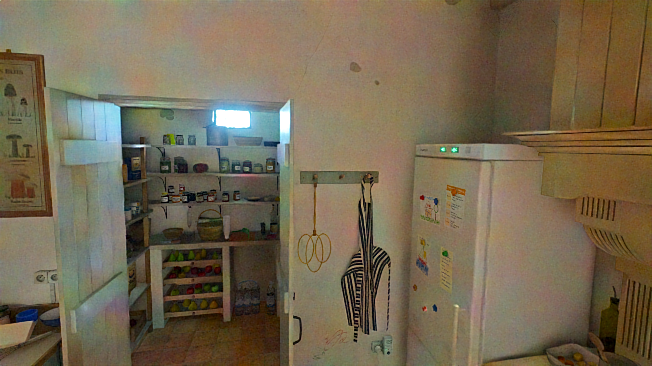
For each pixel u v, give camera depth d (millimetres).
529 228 1357
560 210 1382
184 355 2670
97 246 1526
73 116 1351
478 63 2101
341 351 2101
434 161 1634
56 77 1613
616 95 878
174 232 3147
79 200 1391
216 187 3397
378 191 2043
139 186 3238
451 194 1484
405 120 2033
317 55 1875
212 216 3419
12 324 1463
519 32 1945
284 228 1672
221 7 1741
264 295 3627
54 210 1257
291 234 1467
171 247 2981
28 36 1572
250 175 3194
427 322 1713
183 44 1720
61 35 1600
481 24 2077
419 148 1803
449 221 1501
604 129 816
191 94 1753
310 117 1903
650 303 1150
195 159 3325
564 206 1384
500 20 2040
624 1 858
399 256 2121
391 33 1956
